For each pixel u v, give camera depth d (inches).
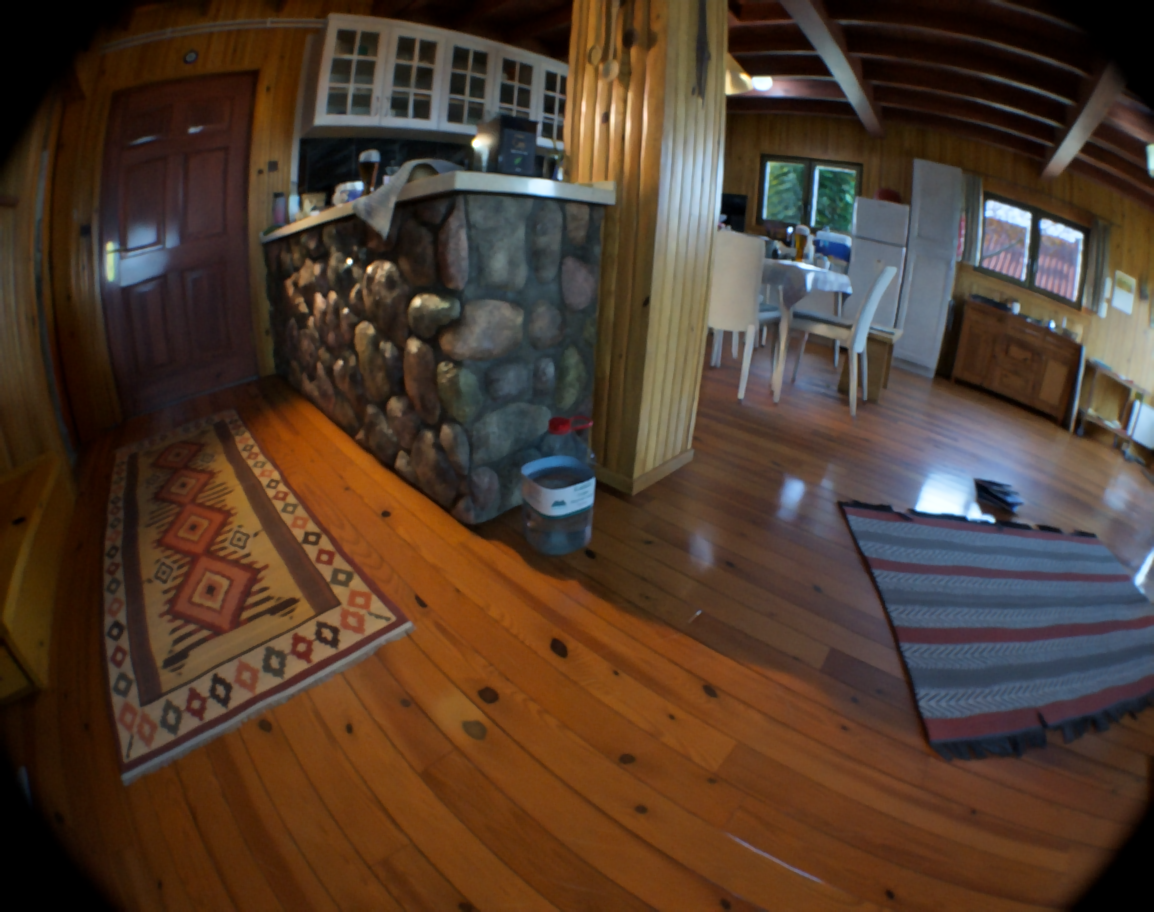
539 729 28.45
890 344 113.36
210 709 23.62
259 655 29.68
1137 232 67.60
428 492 53.09
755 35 93.95
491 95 101.21
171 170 59.96
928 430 89.32
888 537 50.55
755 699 31.00
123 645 25.15
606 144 44.25
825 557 47.33
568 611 39.37
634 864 19.66
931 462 72.95
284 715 25.59
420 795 22.63
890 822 19.75
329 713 26.81
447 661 33.14
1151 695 17.79
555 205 42.30
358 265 50.69
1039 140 72.52
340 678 29.86
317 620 34.54
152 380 76.06
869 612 39.11
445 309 39.96
